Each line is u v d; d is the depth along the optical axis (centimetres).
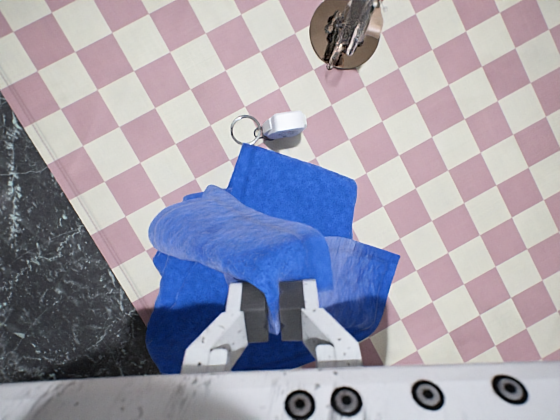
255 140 32.7
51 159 32.2
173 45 32.3
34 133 31.9
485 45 34.4
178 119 32.8
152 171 32.9
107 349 33.8
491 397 10.0
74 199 32.6
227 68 32.8
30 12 31.2
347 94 33.8
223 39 32.6
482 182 35.4
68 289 33.2
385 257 34.7
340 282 29.6
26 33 31.3
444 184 35.1
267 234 16.8
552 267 36.5
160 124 32.7
